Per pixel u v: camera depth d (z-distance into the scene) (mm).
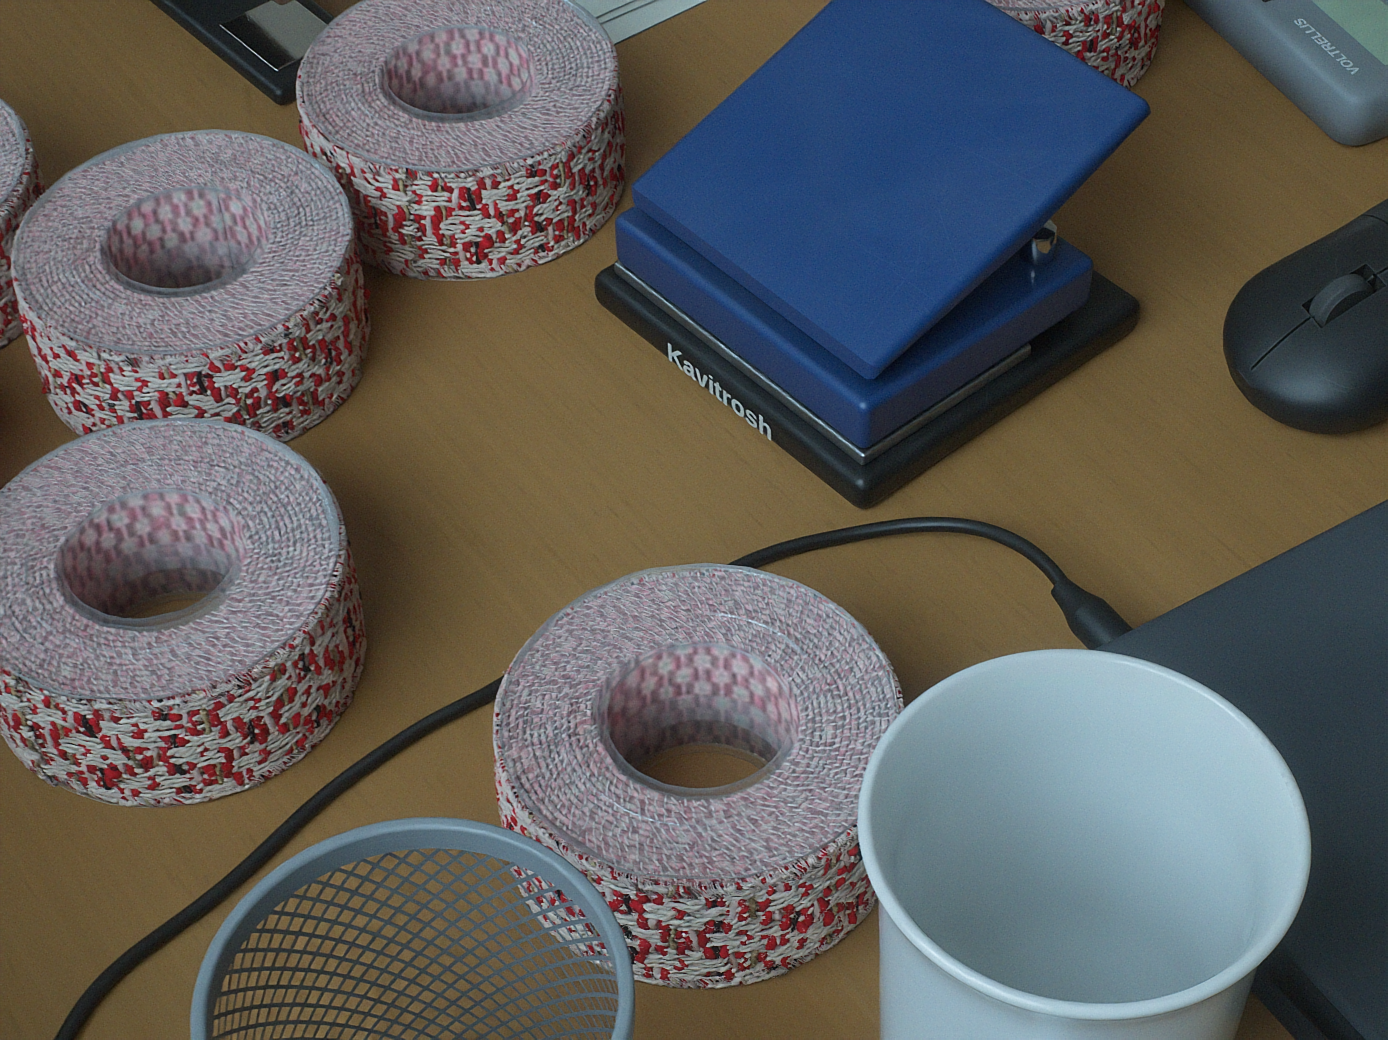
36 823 623
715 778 628
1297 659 609
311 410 707
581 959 514
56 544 632
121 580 660
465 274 751
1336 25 795
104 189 721
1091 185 775
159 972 593
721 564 618
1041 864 532
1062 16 768
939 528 673
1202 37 823
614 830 569
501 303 745
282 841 614
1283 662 608
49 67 826
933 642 655
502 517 688
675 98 808
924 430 690
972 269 669
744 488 693
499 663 654
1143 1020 446
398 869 611
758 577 617
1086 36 776
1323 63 781
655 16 836
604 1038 579
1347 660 608
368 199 736
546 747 584
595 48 760
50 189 719
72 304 689
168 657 604
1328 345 689
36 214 714
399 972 537
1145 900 528
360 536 684
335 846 497
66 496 641
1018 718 498
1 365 732
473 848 503
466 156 727
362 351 728
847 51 715
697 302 705
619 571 674
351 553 680
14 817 624
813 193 694
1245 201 769
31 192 729
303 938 599
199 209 728
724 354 708
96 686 599
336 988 589
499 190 729
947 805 505
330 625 620
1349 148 784
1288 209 766
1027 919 545
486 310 743
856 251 680
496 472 699
